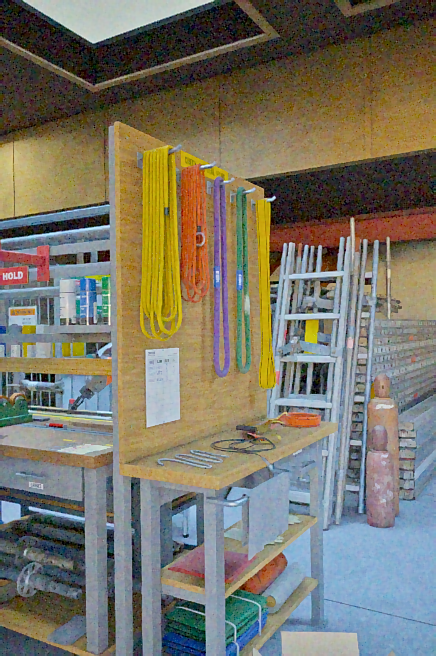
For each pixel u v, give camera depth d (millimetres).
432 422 4726
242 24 4062
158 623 1809
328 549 3216
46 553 2197
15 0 4088
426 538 3361
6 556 2351
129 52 4582
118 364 1757
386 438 3587
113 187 1788
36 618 2052
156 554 1804
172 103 4858
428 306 8100
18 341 2609
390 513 3548
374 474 3556
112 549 2797
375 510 3554
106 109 5231
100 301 5105
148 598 1787
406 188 4995
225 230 2197
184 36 4313
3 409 2370
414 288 8195
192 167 1962
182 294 1974
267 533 1761
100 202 5280
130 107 5089
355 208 5811
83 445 1944
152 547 1787
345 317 3842
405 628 2365
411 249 8213
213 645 1667
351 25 3892
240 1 3556
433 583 2774
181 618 1855
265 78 4414
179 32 4336
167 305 1835
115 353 1789
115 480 1793
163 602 2139
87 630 1837
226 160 4595
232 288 2359
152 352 1879
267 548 2051
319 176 4556
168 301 1829
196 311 2119
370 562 3031
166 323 1954
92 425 2350
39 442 2007
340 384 3803
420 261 8151
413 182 4786
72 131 5447
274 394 3936
